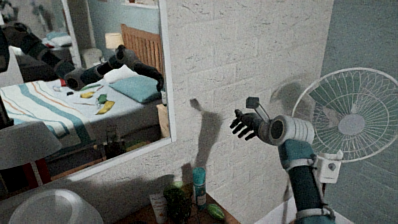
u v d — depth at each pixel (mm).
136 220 963
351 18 1310
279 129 562
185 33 895
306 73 1427
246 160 1358
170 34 860
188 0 859
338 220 1687
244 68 1124
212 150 1174
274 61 1231
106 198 922
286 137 545
